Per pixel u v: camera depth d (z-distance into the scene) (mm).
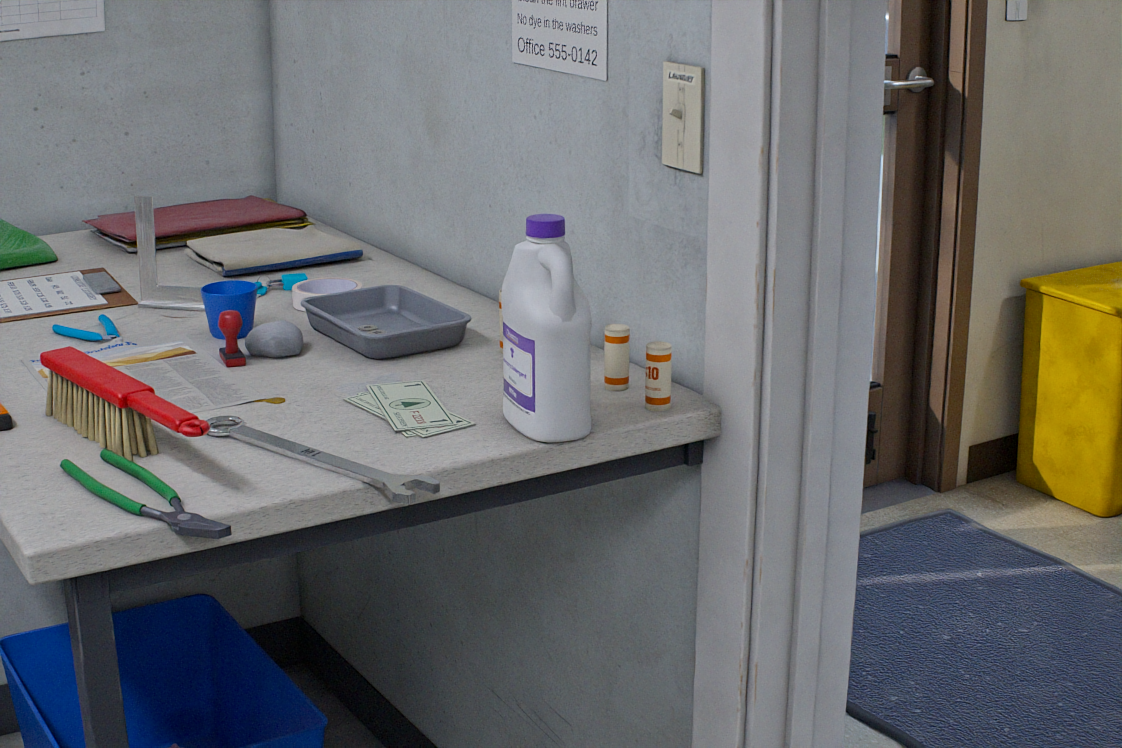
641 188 1820
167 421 1494
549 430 1619
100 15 2531
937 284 3769
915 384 3871
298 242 2380
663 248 1803
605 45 1830
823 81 1595
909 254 3766
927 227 3744
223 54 2665
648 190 1809
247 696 2609
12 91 2489
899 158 3669
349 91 2456
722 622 1799
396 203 2374
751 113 1606
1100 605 3262
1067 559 3502
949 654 3073
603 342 1944
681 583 1883
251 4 2666
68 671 2624
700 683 1858
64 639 2611
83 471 1516
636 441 1686
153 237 2099
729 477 1743
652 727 1992
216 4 2633
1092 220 3951
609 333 1768
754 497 1723
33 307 2111
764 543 1733
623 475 1737
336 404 1743
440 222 2262
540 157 1999
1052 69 3733
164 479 1529
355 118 2452
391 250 2415
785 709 1823
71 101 2546
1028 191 3794
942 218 3716
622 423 1685
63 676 2621
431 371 1855
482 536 2310
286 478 1534
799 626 1780
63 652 2614
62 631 2606
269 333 1899
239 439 1631
